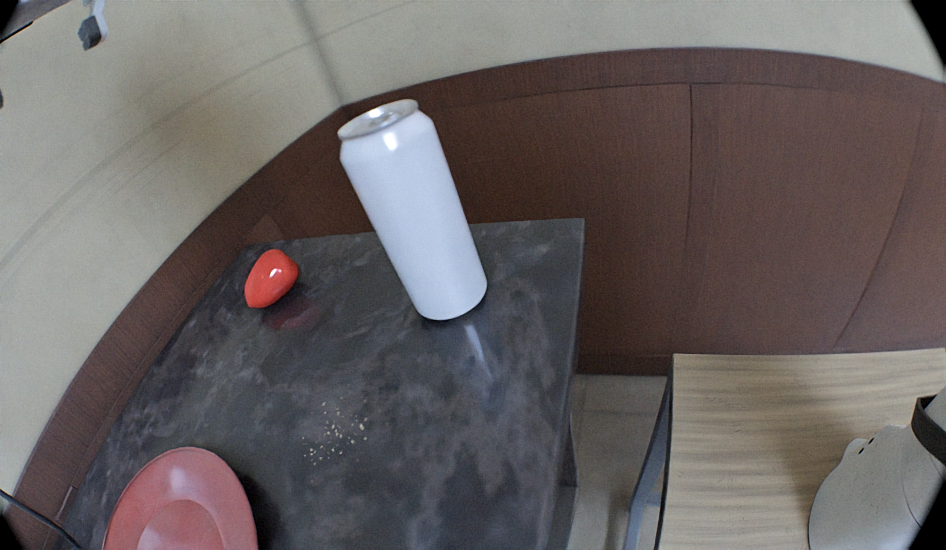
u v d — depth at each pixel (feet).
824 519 0.626
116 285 1.188
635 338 3.441
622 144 2.231
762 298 2.653
